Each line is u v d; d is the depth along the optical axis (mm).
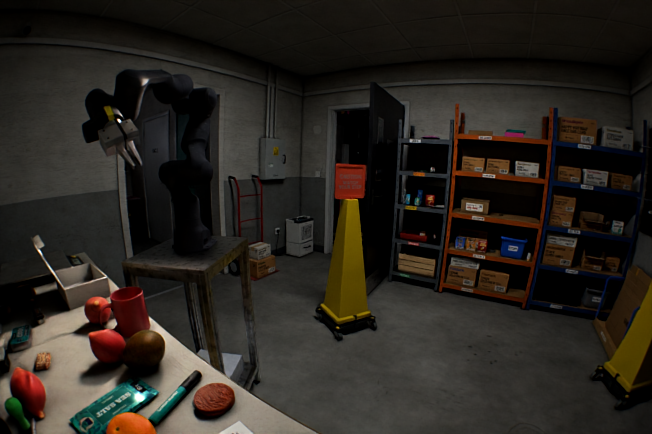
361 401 1454
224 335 2007
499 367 1688
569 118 2050
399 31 2282
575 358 1655
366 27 2250
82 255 1003
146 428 271
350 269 2097
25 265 703
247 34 2359
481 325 2246
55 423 257
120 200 2046
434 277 2983
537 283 2764
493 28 1951
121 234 2099
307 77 3824
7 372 295
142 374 434
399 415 1346
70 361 407
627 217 2081
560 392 1359
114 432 239
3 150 1129
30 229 1405
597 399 1215
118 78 640
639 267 1723
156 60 2066
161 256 1032
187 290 1428
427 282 3195
